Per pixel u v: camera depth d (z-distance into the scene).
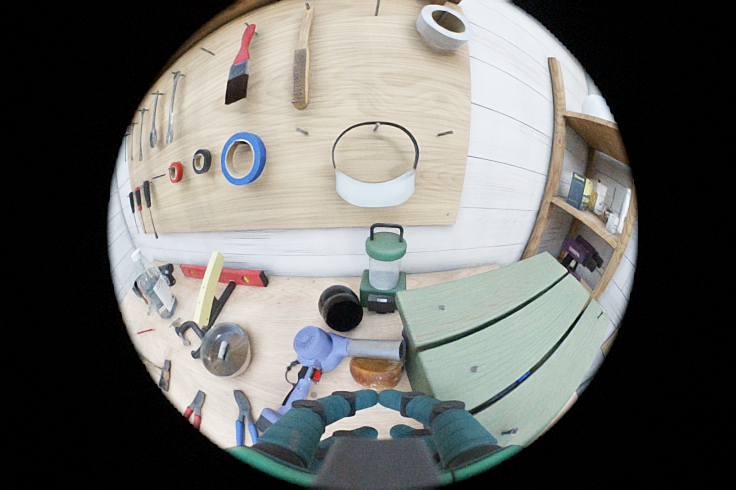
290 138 0.321
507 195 0.443
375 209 0.416
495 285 0.205
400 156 0.361
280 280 0.503
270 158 0.336
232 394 0.172
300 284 0.496
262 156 0.293
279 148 0.328
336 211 0.411
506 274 0.221
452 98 0.297
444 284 0.216
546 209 0.434
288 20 0.165
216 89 0.220
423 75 0.272
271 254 0.483
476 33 0.204
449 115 0.318
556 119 0.290
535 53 0.185
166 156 0.256
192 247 0.447
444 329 0.158
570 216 0.513
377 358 0.243
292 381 0.247
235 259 0.484
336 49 0.233
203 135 0.271
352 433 0.065
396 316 0.412
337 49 0.233
